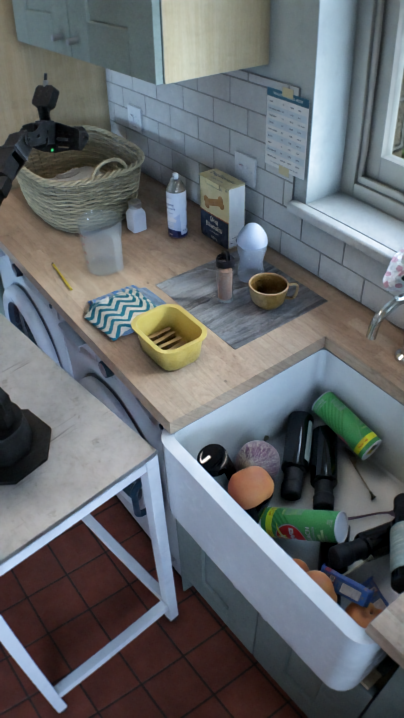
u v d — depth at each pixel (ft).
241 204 5.260
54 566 6.156
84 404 4.266
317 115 4.395
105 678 5.192
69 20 4.618
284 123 4.616
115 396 5.272
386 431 4.349
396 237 4.424
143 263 5.320
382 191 4.704
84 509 3.650
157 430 4.619
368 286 4.633
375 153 4.668
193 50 4.007
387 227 4.546
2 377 4.497
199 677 5.214
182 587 5.977
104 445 3.964
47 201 5.548
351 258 4.659
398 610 2.776
